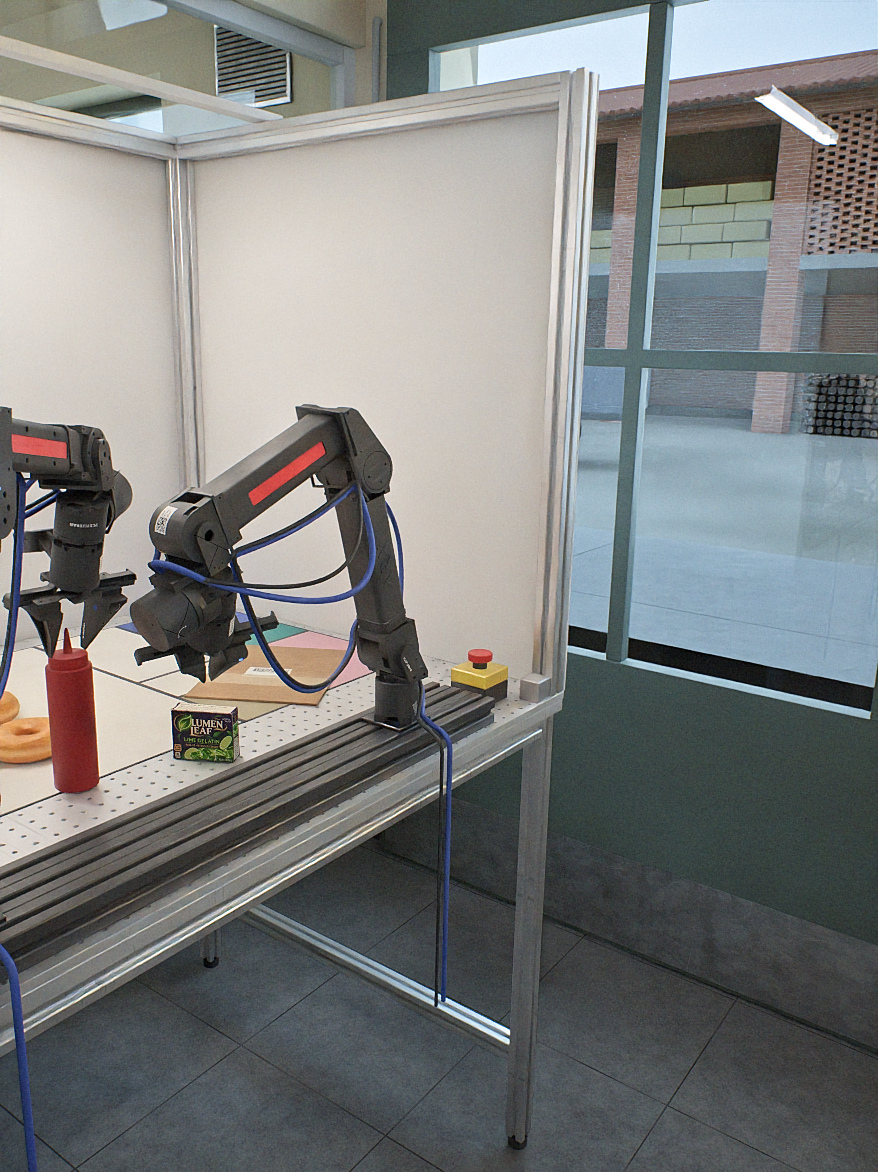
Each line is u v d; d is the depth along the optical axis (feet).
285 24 7.354
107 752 4.321
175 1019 6.952
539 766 5.248
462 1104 6.229
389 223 5.378
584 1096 6.320
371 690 5.191
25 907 2.901
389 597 4.119
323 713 4.849
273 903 8.427
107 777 4.080
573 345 4.729
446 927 4.445
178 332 6.427
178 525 3.252
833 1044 6.853
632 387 6.927
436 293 5.274
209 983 7.352
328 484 3.936
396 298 5.443
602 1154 5.865
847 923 6.691
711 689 6.972
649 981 7.495
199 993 7.236
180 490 6.696
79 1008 2.984
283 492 3.562
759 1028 6.999
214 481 3.472
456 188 5.077
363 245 5.515
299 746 4.139
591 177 4.608
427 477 5.542
